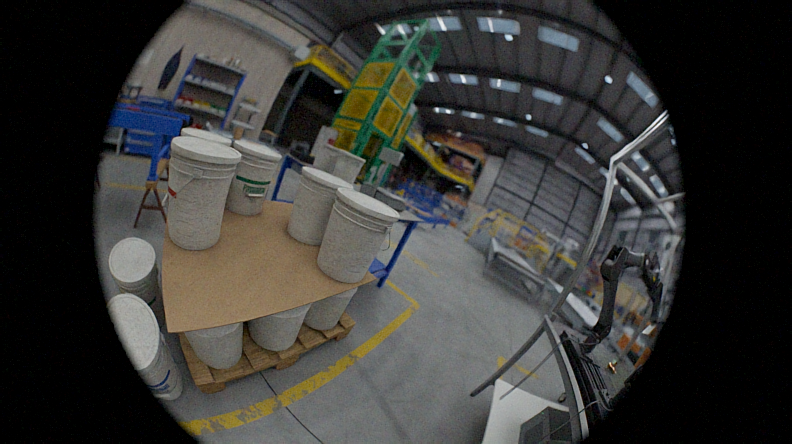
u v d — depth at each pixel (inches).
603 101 206.75
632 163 230.68
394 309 63.30
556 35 156.99
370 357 39.30
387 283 78.72
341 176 64.15
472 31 285.17
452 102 681.70
